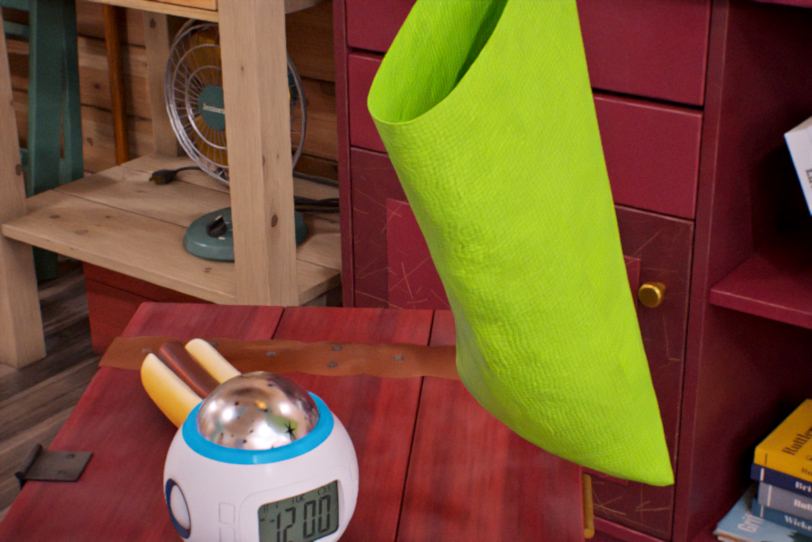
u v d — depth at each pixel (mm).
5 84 2093
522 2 573
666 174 1477
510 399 671
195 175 2342
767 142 1550
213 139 2025
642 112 1470
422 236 1705
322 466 812
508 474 950
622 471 703
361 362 1106
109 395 1064
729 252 1530
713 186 1450
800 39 1563
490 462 965
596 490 1678
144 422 1024
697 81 1420
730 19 1386
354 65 1684
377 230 1751
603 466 702
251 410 807
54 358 2278
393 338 1149
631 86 1467
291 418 812
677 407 1568
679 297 1518
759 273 1539
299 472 802
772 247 1608
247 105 1736
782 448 1614
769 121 1541
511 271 600
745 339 1637
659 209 1496
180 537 885
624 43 1456
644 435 695
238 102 1744
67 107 2549
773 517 1639
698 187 1468
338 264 1976
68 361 2268
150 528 895
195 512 806
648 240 1518
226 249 1984
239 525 798
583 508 965
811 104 1643
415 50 581
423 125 532
